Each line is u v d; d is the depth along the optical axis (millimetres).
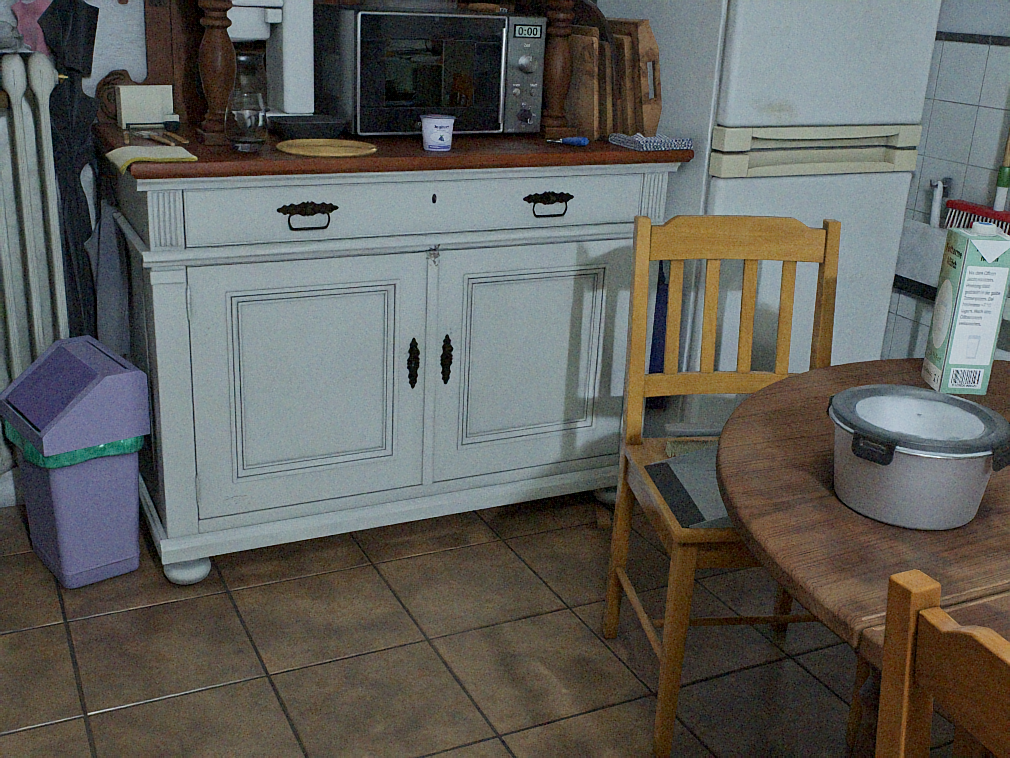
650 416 2916
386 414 2488
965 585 1053
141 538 2604
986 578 1068
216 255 2178
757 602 2458
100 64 2507
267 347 2318
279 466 2412
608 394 2733
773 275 2704
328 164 2202
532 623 2336
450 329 2482
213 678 2106
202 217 2162
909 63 2674
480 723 2015
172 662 2148
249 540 2412
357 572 2502
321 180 2230
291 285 2286
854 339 2894
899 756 860
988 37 2833
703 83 2562
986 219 2853
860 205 2753
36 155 2506
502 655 2220
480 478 2646
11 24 2310
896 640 830
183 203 2139
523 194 2452
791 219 2090
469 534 2696
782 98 2544
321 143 2337
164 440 2271
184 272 2175
